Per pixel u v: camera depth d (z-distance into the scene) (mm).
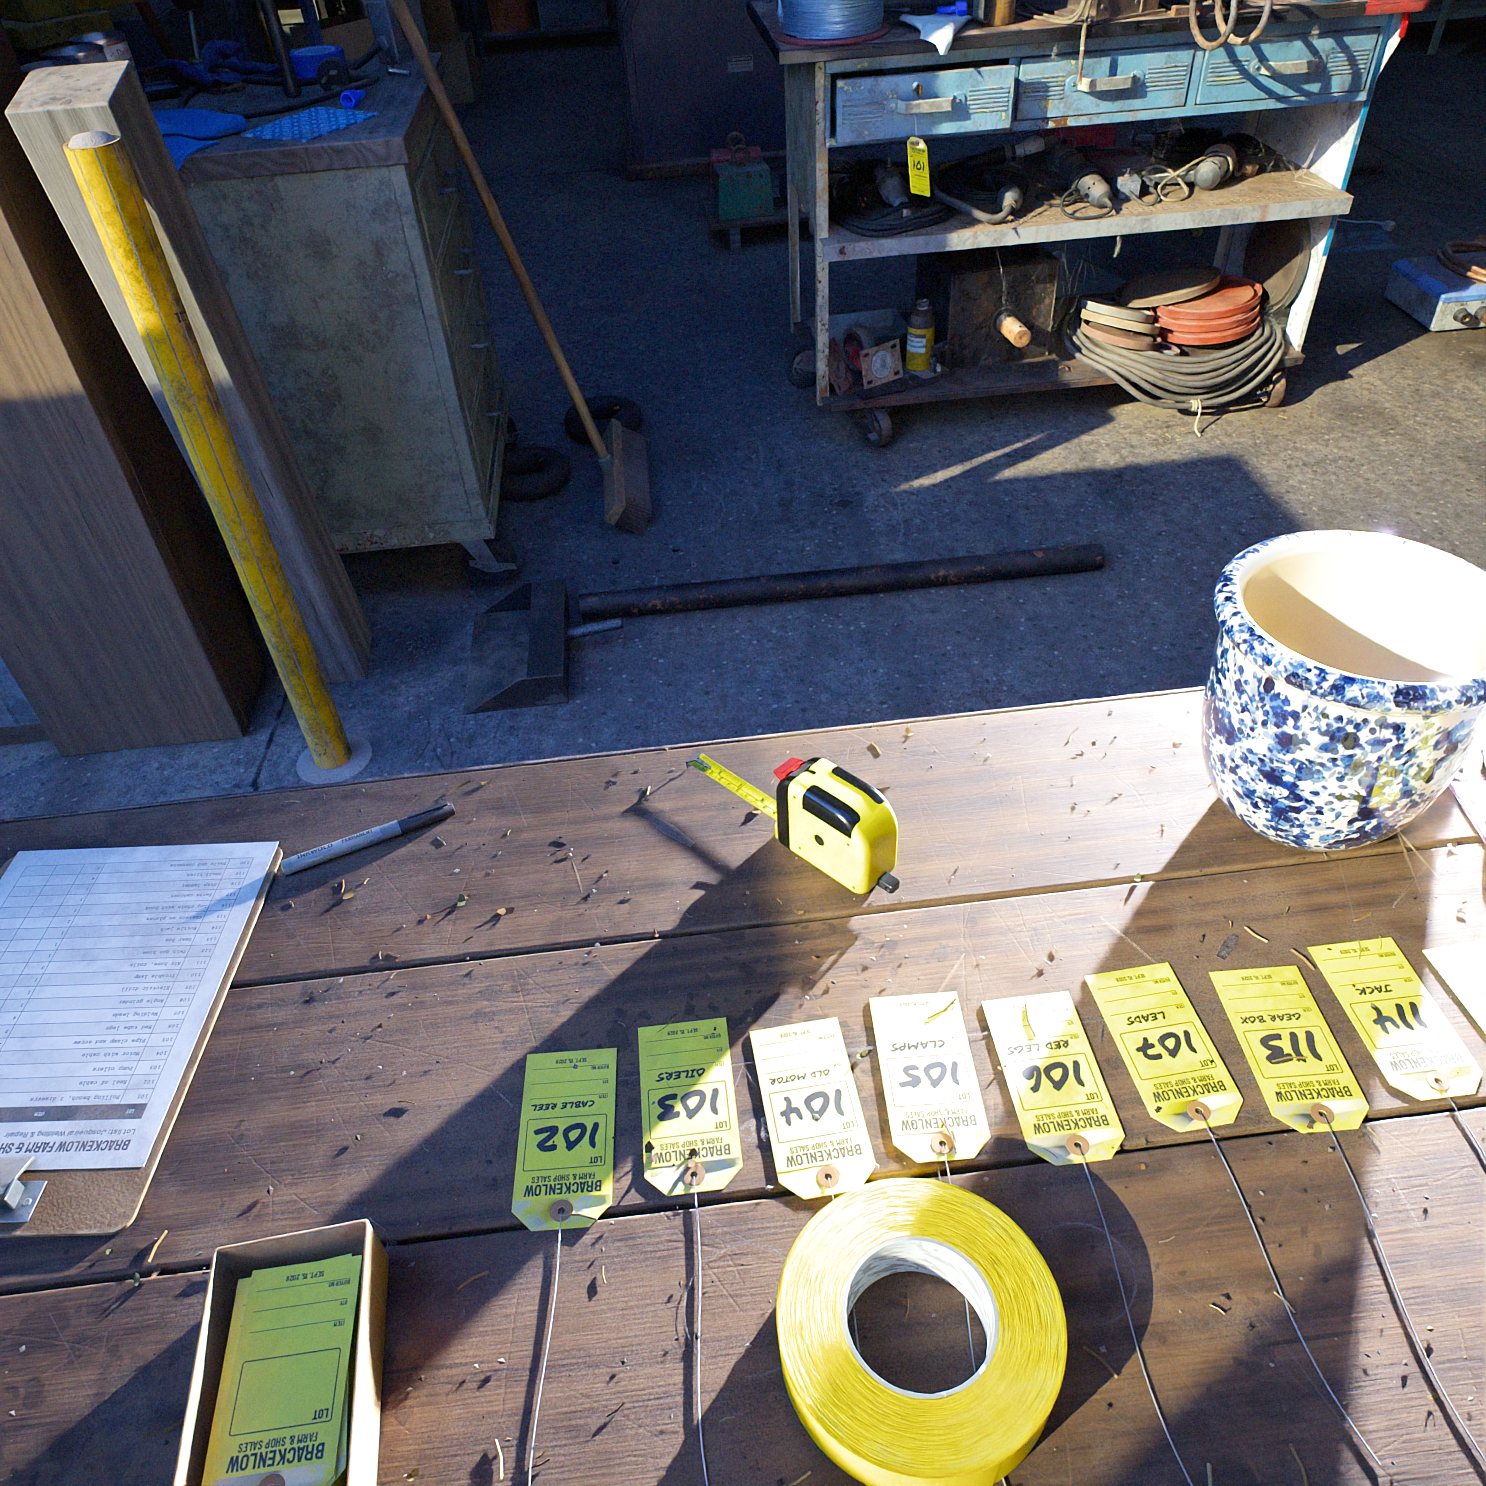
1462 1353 596
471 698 2399
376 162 2049
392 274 2186
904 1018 766
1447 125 5127
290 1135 727
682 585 2573
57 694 2230
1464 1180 664
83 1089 757
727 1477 571
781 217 4330
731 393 3447
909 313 3426
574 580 2722
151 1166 713
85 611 2115
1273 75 2599
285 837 929
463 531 2550
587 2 7600
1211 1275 632
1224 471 2940
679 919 842
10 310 1756
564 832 916
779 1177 687
